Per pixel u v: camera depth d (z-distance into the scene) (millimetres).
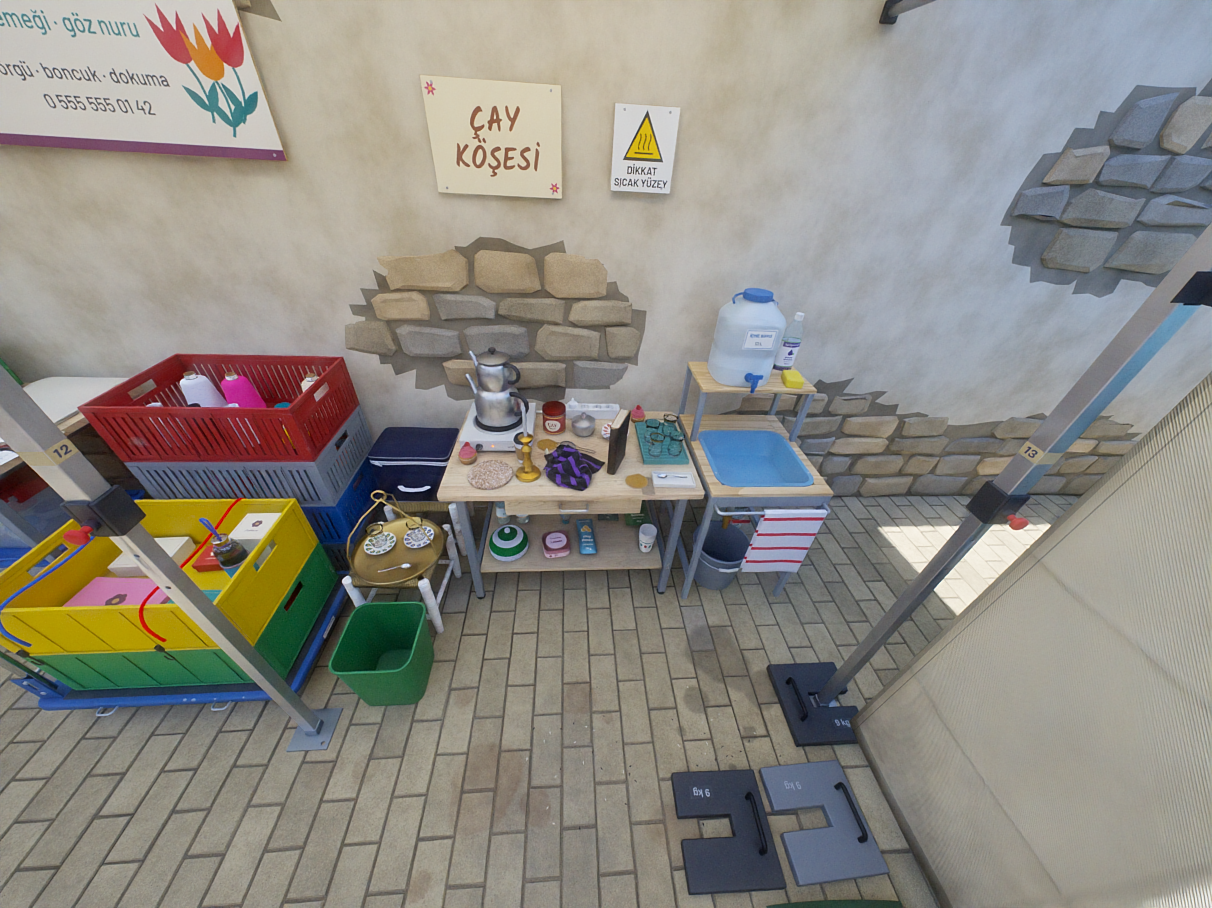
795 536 1496
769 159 1358
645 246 1494
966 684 943
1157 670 641
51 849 1096
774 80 1242
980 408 2053
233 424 1308
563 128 1271
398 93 1201
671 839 1171
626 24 1145
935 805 1028
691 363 1682
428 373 1757
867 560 2019
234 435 1333
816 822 1216
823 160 1369
